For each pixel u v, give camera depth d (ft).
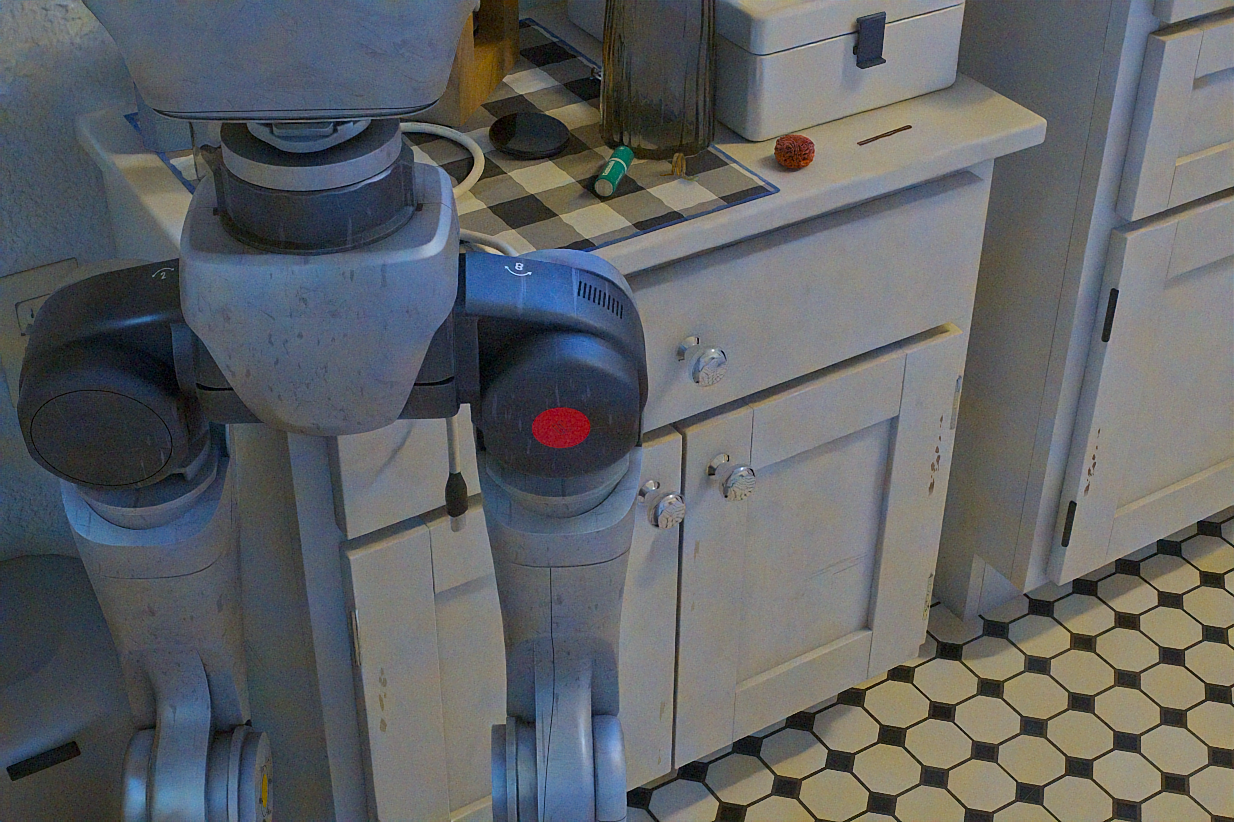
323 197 2.690
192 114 2.546
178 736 3.522
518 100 4.252
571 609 3.384
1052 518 5.324
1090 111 4.571
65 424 2.926
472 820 4.444
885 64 4.166
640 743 4.657
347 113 2.559
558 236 3.724
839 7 3.999
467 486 3.853
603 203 3.842
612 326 2.974
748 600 4.639
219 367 2.827
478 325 2.928
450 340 2.867
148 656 3.442
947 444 4.719
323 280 2.733
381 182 2.735
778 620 4.755
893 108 4.239
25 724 4.089
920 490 4.758
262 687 4.509
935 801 5.152
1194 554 6.066
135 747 3.547
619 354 2.968
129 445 2.969
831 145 4.079
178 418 2.943
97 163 4.089
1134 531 5.501
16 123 4.126
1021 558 5.404
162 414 2.921
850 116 4.202
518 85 4.320
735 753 5.301
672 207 3.829
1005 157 4.908
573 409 2.960
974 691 5.521
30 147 4.174
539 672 3.558
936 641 5.705
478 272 2.955
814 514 4.606
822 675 4.953
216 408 2.901
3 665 4.218
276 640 4.221
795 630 4.820
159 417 2.924
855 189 3.964
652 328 3.913
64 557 4.581
